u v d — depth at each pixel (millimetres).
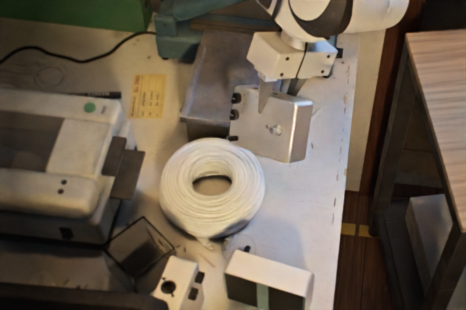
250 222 1293
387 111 1884
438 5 2668
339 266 2068
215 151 1301
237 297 1190
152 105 1417
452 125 1397
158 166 1343
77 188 1133
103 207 1181
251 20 1468
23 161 1243
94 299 938
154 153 1358
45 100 1220
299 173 1357
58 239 1218
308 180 1350
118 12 1473
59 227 1179
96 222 1165
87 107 1213
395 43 1691
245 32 1441
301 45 1138
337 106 1449
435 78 1459
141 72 1460
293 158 1189
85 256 1235
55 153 1165
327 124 1423
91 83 1436
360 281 2048
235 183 1271
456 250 1339
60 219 1163
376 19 1025
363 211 2172
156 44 1503
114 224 1248
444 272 1412
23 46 1474
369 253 2098
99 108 1219
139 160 1242
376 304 2014
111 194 1202
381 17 1030
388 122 1749
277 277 1133
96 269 1224
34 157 1256
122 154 1193
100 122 1209
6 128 1247
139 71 1461
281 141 1186
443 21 2626
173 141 1375
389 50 1710
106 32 1511
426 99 1427
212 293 1216
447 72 1469
